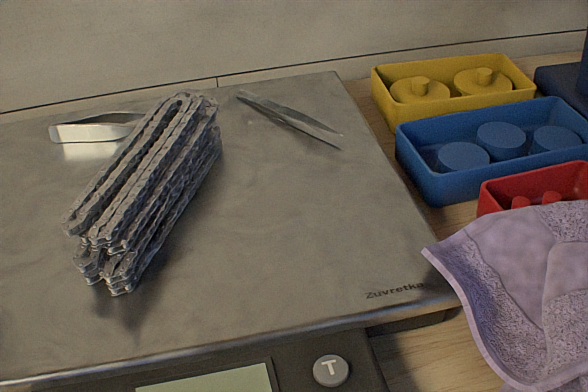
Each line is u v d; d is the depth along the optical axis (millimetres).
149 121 429
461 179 439
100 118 479
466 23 600
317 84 529
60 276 364
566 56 634
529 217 372
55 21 508
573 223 370
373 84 557
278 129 477
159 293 351
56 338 327
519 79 550
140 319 337
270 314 337
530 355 338
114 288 346
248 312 338
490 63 580
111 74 548
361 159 443
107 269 335
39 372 310
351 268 361
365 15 572
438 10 585
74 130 469
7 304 347
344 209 402
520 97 524
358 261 365
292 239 382
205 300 346
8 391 307
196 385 310
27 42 512
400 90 547
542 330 351
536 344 344
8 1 487
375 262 364
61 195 425
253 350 328
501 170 445
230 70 574
